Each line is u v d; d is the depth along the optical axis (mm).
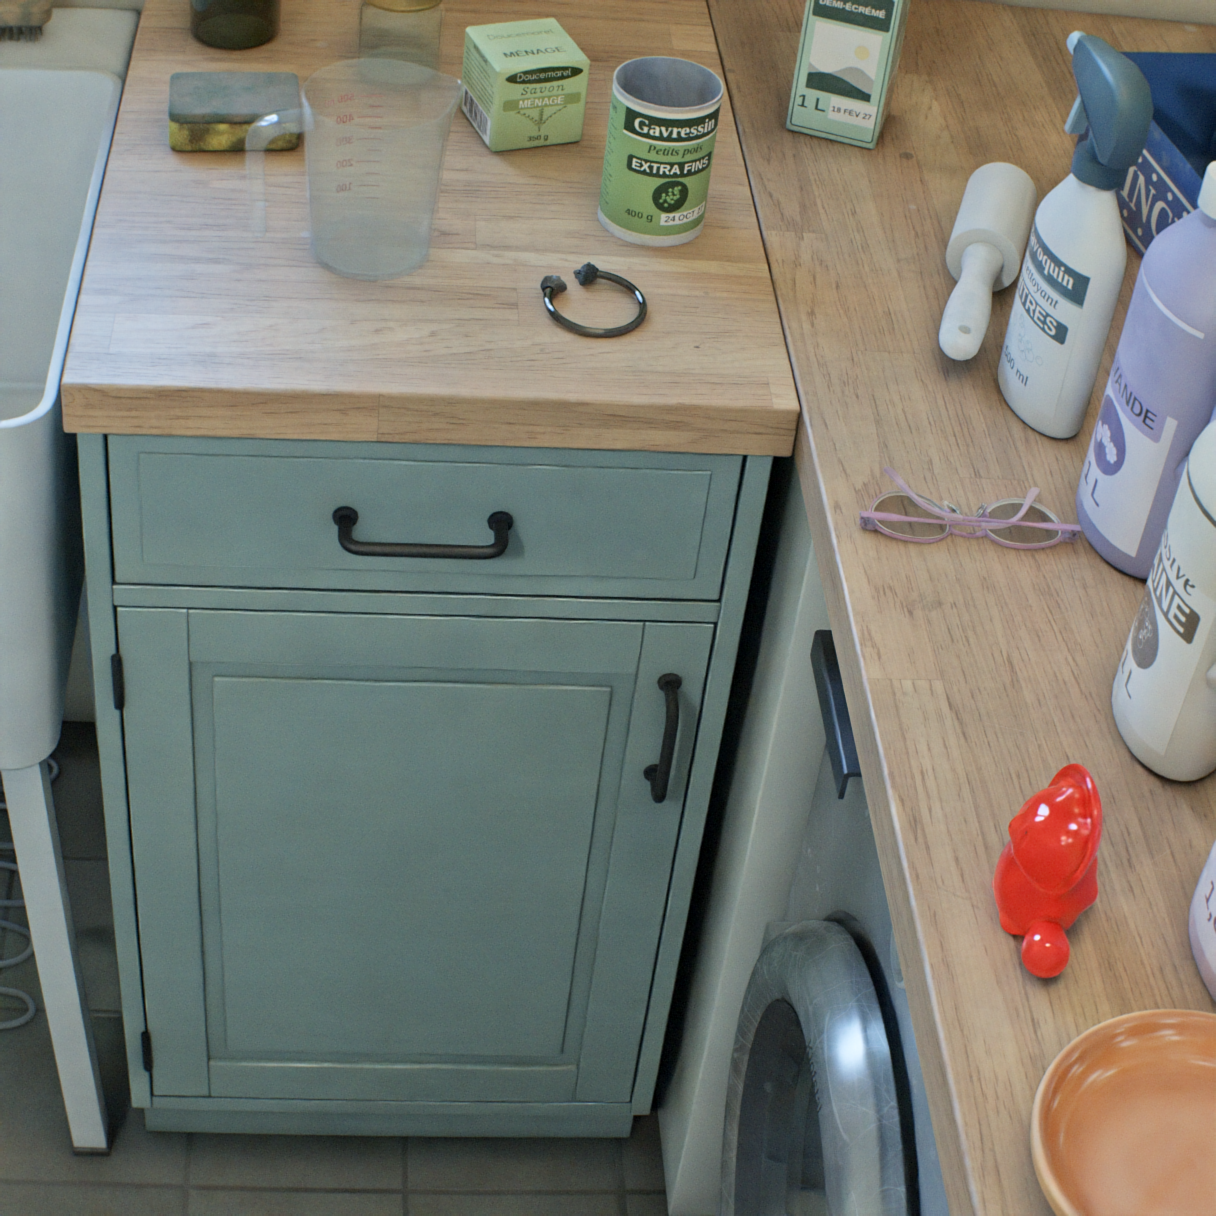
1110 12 1938
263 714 1626
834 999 1399
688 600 1585
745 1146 1667
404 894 1768
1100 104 1311
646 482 1506
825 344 1488
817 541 1377
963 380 1475
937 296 1549
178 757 1646
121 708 1601
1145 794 1201
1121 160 1315
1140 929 1127
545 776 1691
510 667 1611
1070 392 1408
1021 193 1577
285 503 1493
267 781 1672
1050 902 1093
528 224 1561
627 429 1431
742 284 1532
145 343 1411
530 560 1543
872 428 1423
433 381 1411
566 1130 2074
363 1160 2038
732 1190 1678
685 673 1629
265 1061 1904
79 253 1569
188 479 1473
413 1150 2053
